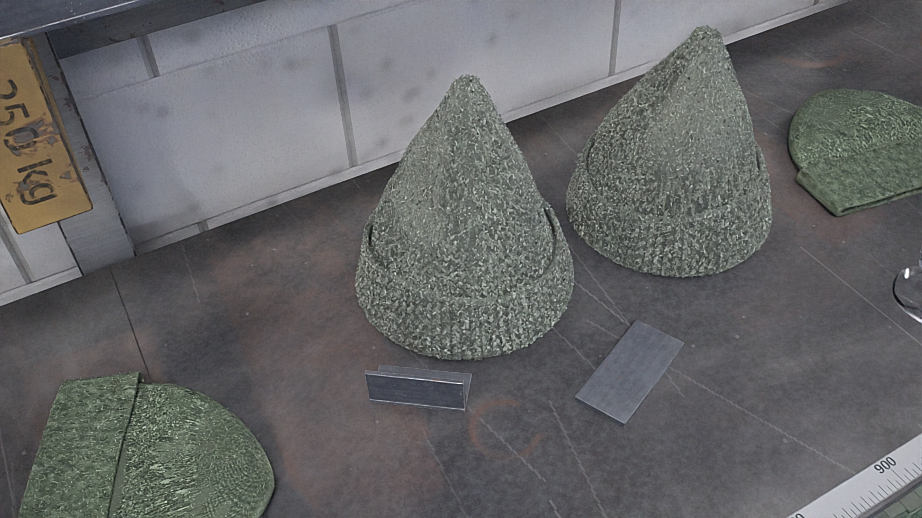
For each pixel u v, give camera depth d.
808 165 0.953
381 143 1.111
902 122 0.989
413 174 0.770
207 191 1.024
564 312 0.829
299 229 0.930
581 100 1.087
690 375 0.768
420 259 0.751
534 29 1.121
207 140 0.982
